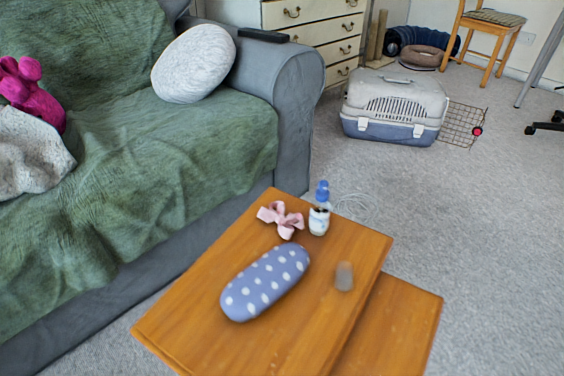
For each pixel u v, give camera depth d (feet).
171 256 3.026
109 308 2.730
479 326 2.827
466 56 8.430
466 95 6.794
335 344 1.365
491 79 7.652
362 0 5.006
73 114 2.644
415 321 1.539
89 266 2.093
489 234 3.704
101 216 2.087
